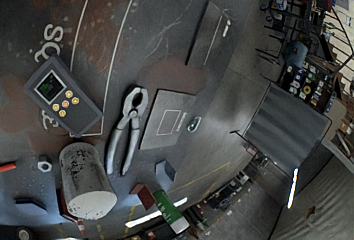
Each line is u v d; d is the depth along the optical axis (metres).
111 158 0.285
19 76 0.108
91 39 0.157
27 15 0.073
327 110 2.438
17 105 0.122
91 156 0.221
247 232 5.362
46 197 0.230
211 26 0.253
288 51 1.565
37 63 0.121
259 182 9.292
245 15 0.293
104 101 0.225
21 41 0.087
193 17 0.227
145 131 0.319
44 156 0.189
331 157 5.092
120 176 0.348
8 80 0.095
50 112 0.150
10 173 0.139
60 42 0.130
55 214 0.275
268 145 2.684
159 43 0.226
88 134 0.237
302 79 3.029
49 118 0.171
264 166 9.081
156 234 4.479
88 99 0.182
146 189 0.448
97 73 0.193
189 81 0.321
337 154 2.230
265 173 8.851
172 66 0.269
